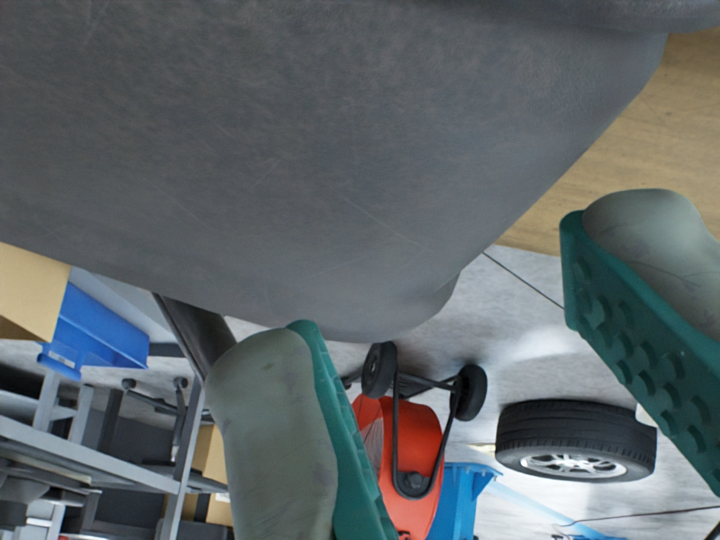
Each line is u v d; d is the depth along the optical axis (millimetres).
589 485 4452
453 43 86
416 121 98
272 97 96
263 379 69
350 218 125
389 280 153
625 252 70
